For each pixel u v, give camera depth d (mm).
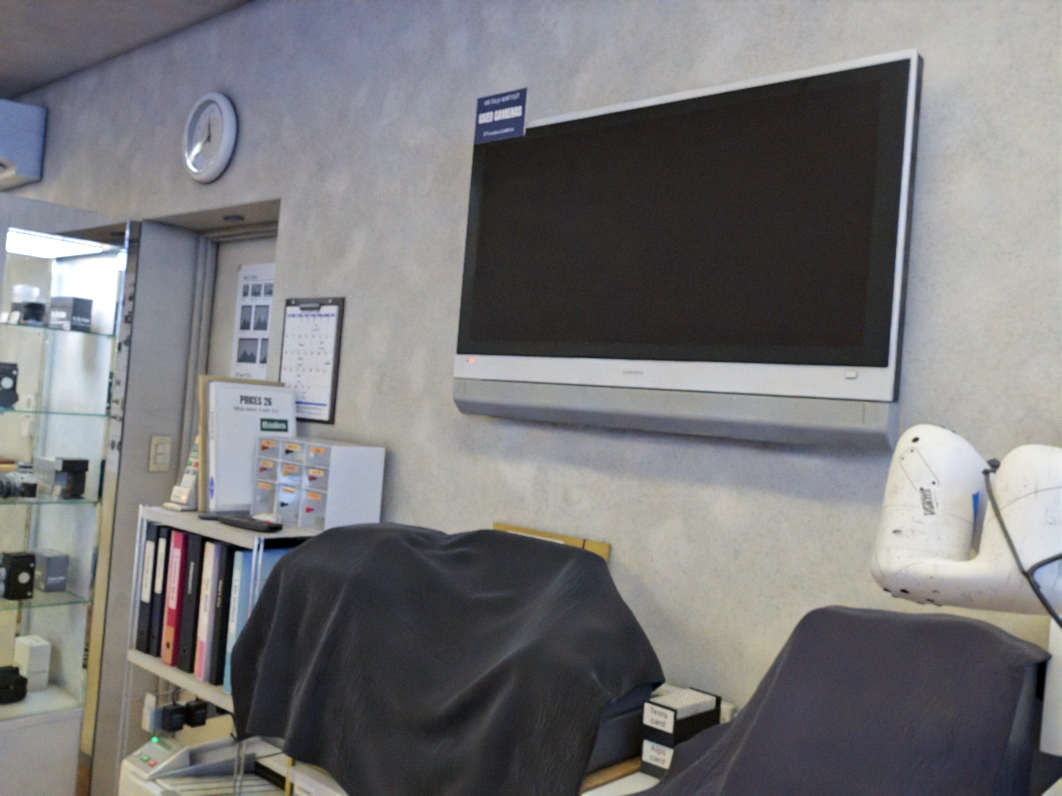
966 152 1418
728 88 1586
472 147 1985
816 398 1484
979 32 1418
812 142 1475
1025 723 1238
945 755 1141
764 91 1537
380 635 1691
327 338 2412
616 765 1483
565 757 1386
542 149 1848
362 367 2328
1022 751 1233
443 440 2121
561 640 1477
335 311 2398
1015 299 1359
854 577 1485
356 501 2162
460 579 1784
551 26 1992
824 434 1444
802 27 1610
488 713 1495
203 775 2279
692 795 1267
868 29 1533
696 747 1403
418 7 2283
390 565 1792
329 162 2478
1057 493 807
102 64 3435
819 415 1442
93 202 3404
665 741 1428
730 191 1565
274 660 1818
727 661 1620
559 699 1410
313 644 1798
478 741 1477
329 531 1905
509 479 1981
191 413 3285
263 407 2372
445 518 2099
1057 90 1342
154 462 3206
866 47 1533
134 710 3202
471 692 1511
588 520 1837
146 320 3170
